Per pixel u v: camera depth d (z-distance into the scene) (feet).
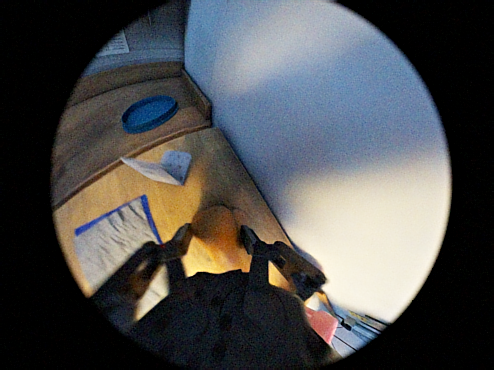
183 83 0.685
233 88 0.328
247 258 0.282
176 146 0.419
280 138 0.321
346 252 0.216
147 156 0.316
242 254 0.273
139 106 0.331
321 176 0.256
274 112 0.274
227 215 0.295
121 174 0.209
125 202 0.199
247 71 0.217
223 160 0.528
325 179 0.247
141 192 0.264
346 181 0.184
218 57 0.228
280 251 0.201
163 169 0.195
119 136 0.237
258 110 0.319
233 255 0.249
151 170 0.197
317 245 0.375
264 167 0.481
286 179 0.398
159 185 0.326
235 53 0.171
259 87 0.242
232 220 0.299
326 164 0.225
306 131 0.228
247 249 0.263
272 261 0.216
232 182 0.510
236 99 0.364
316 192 0.296
